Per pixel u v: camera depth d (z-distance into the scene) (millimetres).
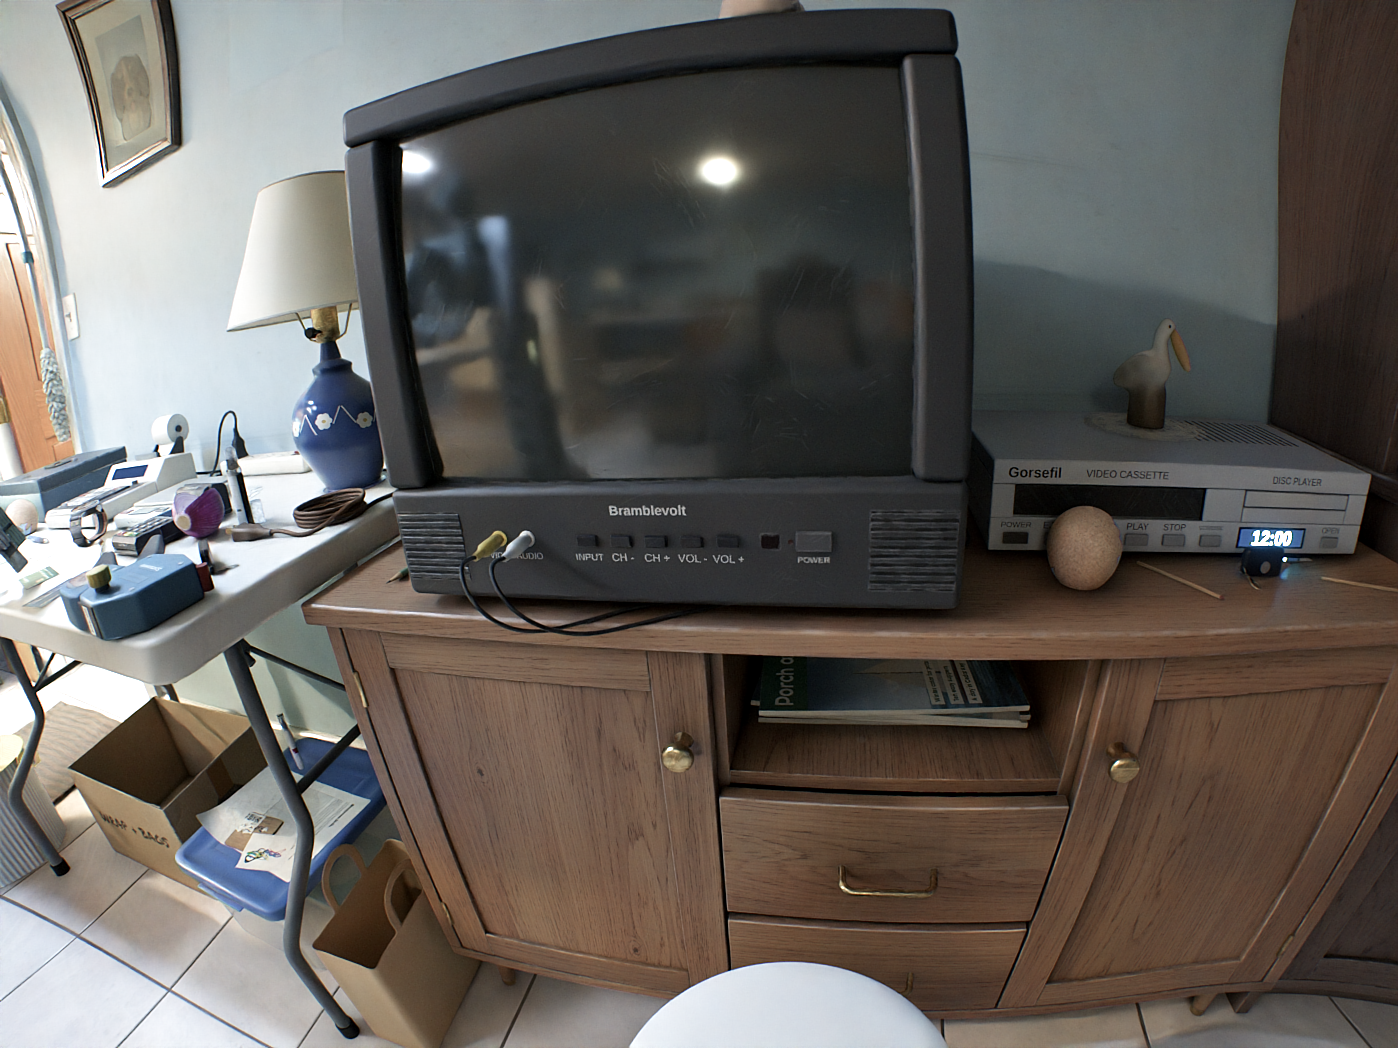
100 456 1039
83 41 886
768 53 373
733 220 422
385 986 685
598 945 739
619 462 506
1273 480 496
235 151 932
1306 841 494
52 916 874
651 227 433
